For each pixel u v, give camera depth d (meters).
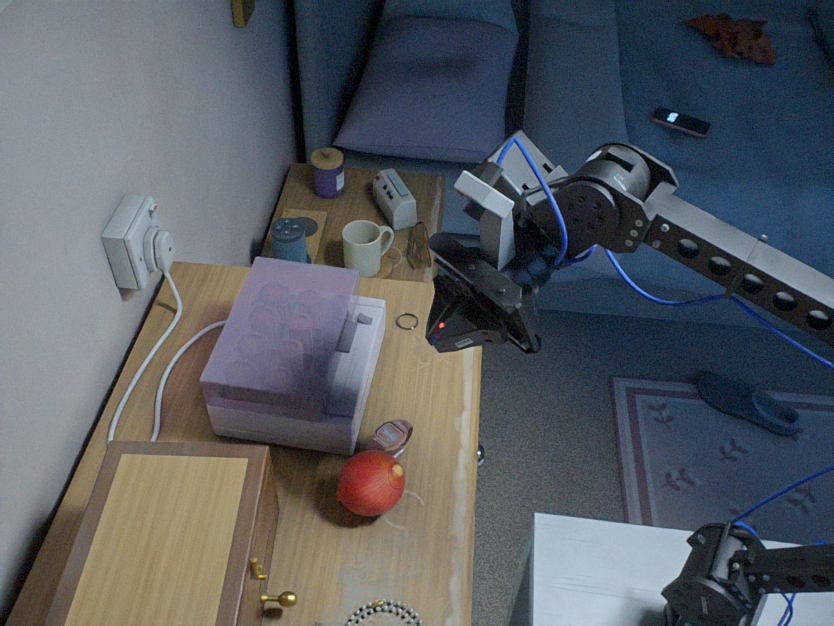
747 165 1.959
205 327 1.063
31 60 0.765
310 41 1.765
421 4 2.451
